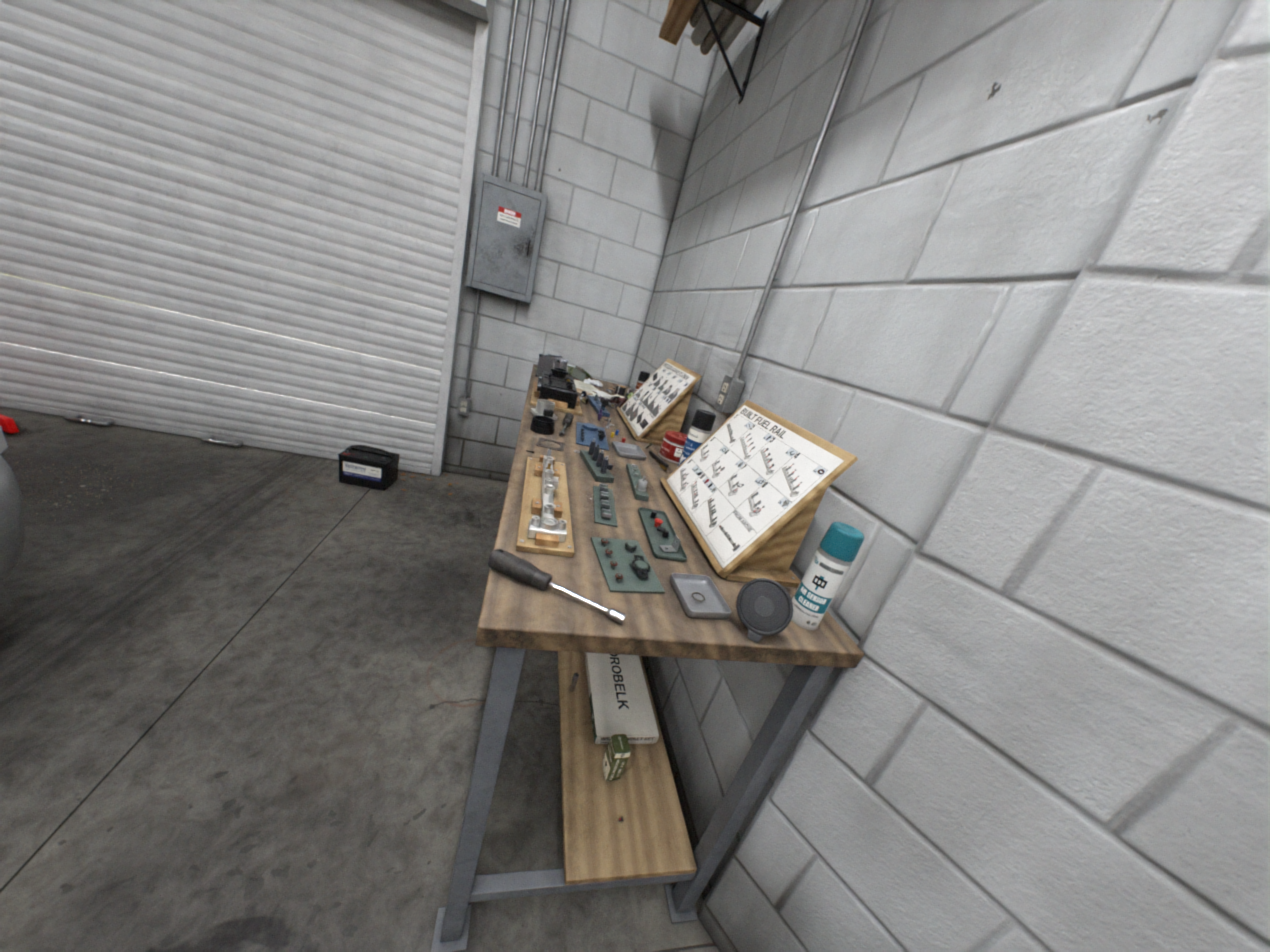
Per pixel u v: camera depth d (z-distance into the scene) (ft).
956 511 1.944
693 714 4.063
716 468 3.370
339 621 4.951
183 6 5.823
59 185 6.265
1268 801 1.368
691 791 3.854
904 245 2.585
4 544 3.263
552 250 7.914
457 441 9.051
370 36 6.283
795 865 2.638
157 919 2.595
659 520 2.982
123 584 4.650
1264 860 1.379
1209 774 1.452
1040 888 1.792
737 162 5.419
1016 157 2.022
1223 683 1.423
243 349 7.478
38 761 3.120
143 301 6.972
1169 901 1.533
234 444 7.822
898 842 2.193
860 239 2.969
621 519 2.986
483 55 6.439
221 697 3.854
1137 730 1.569
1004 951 1.891
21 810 2.868
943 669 2.010
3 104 5.859
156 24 5.836
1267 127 1.313
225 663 4.148
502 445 9.269
